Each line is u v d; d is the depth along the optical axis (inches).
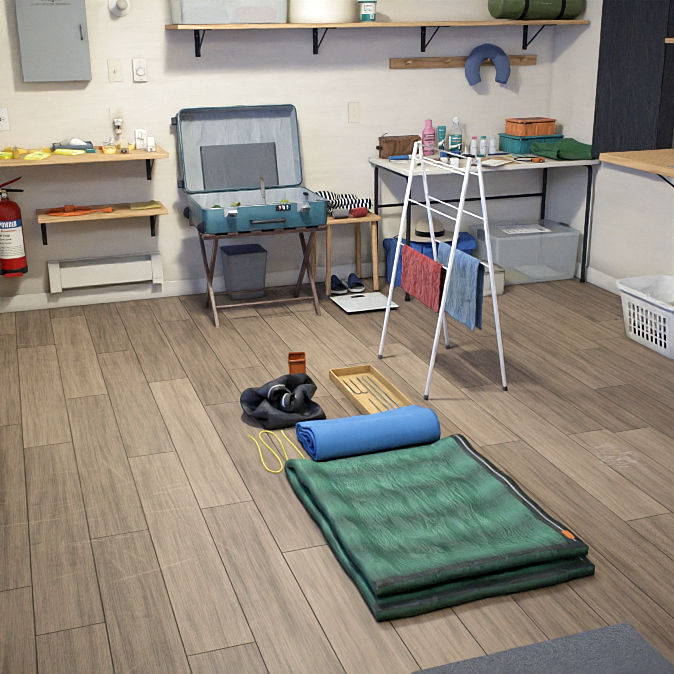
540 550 107.70
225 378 168.66
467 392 161.33
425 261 160.35
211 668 93.58
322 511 118.76
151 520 121.25
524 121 224.31
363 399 158.20
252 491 128.40
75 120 200.91
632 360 175.44
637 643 96.28
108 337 190.95
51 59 192.48
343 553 110.70
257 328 195.56
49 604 104.06
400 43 218.47
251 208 190.40
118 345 186.23
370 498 122.34
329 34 212.63
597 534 116.96
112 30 197.94
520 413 152.63
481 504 120.59
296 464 128.46
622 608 102.37
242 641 97.58
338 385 162.96
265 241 222.33
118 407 156.56
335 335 190.80
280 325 197.31
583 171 224.55
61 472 134.32
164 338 190.03
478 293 160.91
